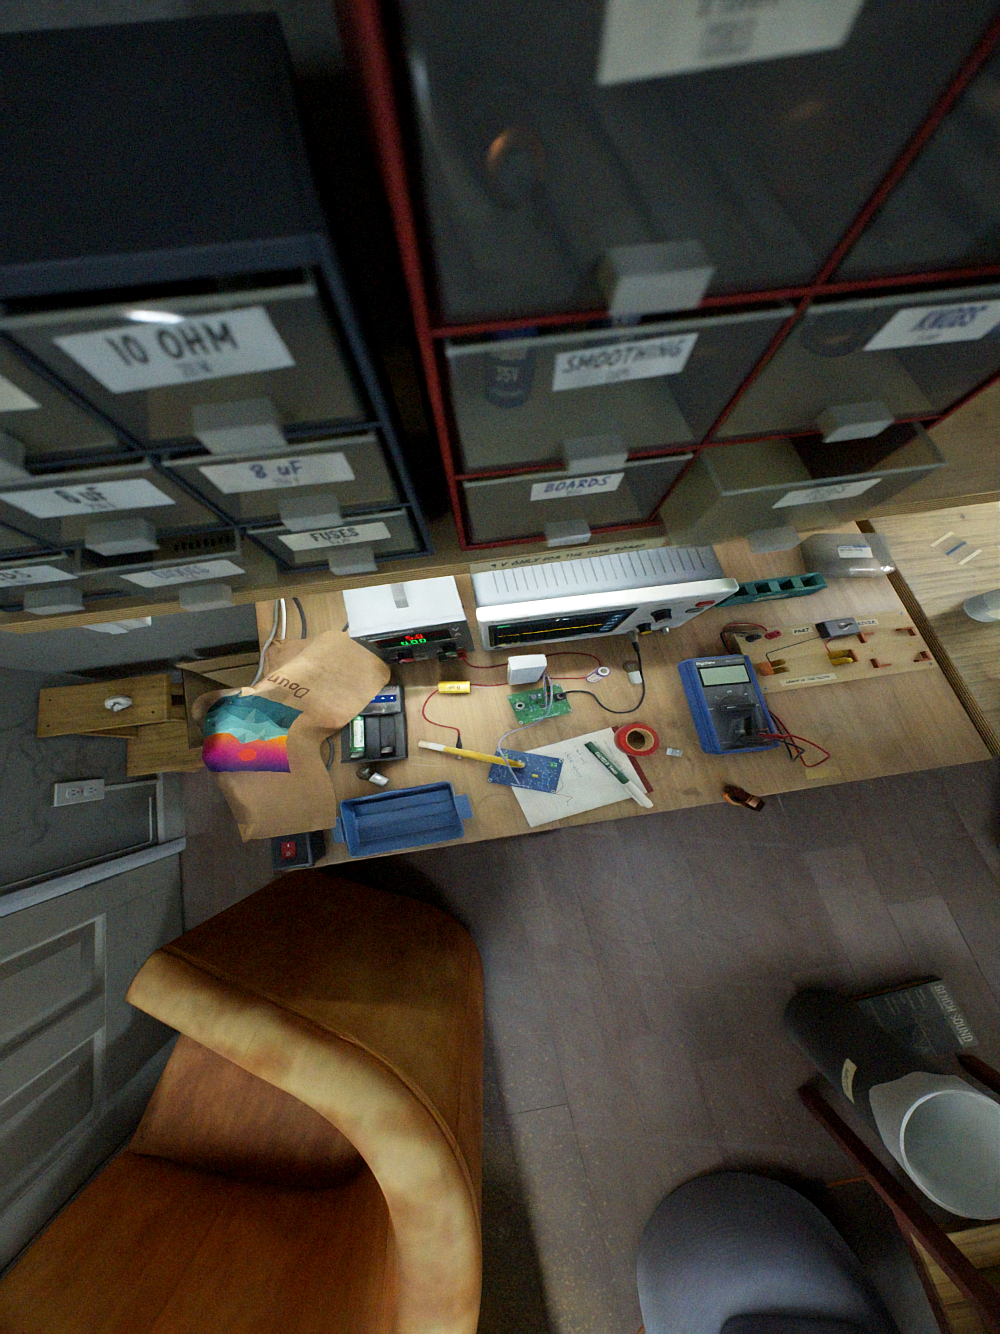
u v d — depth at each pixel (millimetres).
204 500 180
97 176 100
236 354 118
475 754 490
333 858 487
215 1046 553
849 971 1129
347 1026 570
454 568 267
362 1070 518
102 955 937
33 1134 747
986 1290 668
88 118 107
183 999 584
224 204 97
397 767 516
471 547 259
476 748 522
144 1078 957
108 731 1015
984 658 551
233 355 118
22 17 161
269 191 98
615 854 1214
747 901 1178
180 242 94
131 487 164
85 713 897
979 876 1193
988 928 1156
